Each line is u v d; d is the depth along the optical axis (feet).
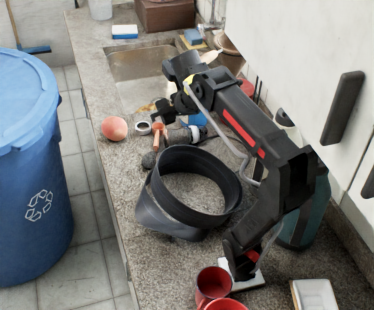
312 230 3.505
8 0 9.036
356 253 3.570
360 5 1.436
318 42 1.704
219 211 3.955
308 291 3.329
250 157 4.444
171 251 3.635
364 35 1.446
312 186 2.496
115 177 4.209
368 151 1.543
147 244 3.676
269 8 2.025
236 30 2.433
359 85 1.495
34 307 6.228
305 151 2.370
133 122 4.804
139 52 6.129
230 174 4.022
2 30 9.604
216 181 4.144
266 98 4.690
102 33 6.169
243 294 3.379
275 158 2.360
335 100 1.528
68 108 9.477
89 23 6.363
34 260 6.245
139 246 3.659
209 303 2.984
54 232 6.302
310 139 1.904
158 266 3.530
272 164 2.307
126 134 4.659
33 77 5.482
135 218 3.866
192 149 4.072
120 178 4.202
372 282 3.437
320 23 1.667
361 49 1.473
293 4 1.822
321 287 3.324
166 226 3.667
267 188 2.434
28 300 6.300
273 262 3.593
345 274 3.536
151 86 6.265
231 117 2.599
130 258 3.574
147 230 3.779
